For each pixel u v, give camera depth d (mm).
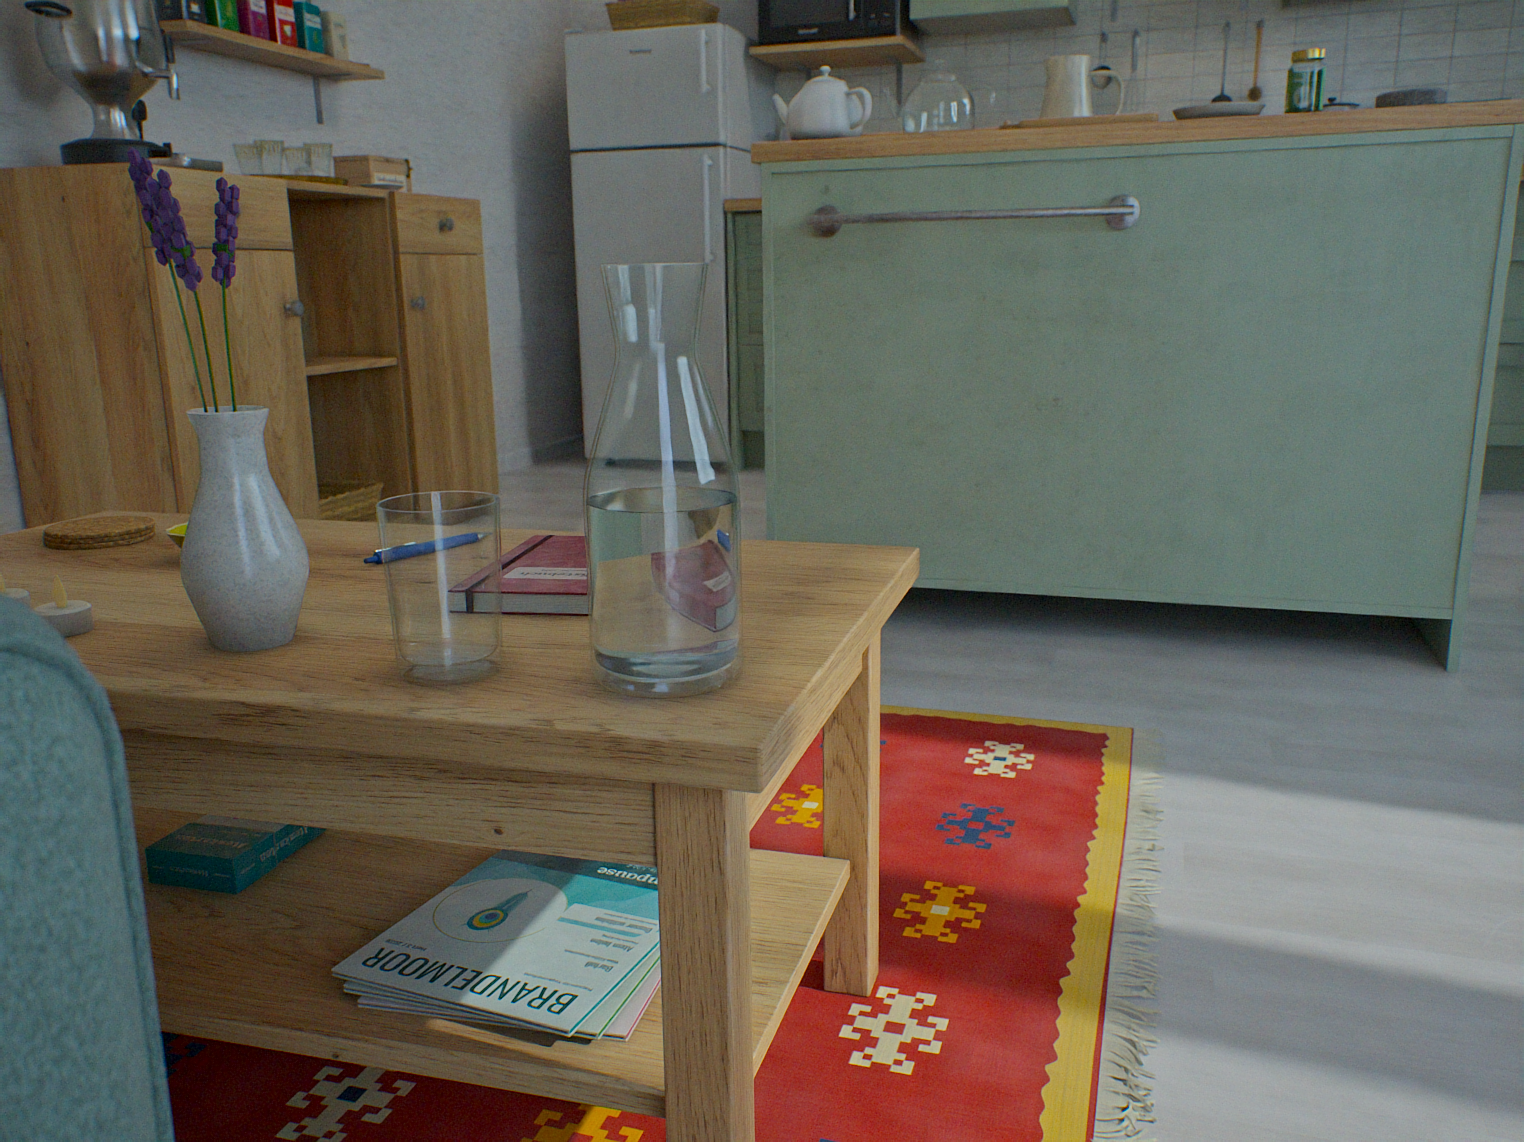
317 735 753
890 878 1428
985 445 2298
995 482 2308
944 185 2218
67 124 2699
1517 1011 1176
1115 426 2221
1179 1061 1104
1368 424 2099
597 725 708
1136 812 1594
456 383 3417
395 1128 1026
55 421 2552
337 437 3304
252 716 763
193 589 844
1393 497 2112
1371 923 1331
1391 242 2030
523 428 4641
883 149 2230
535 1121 1029
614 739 697
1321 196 2045
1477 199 1982
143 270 2406
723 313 4262
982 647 2315
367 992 947
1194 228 2112
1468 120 1958
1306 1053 1115
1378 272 2045
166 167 2414
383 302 3172
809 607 951
